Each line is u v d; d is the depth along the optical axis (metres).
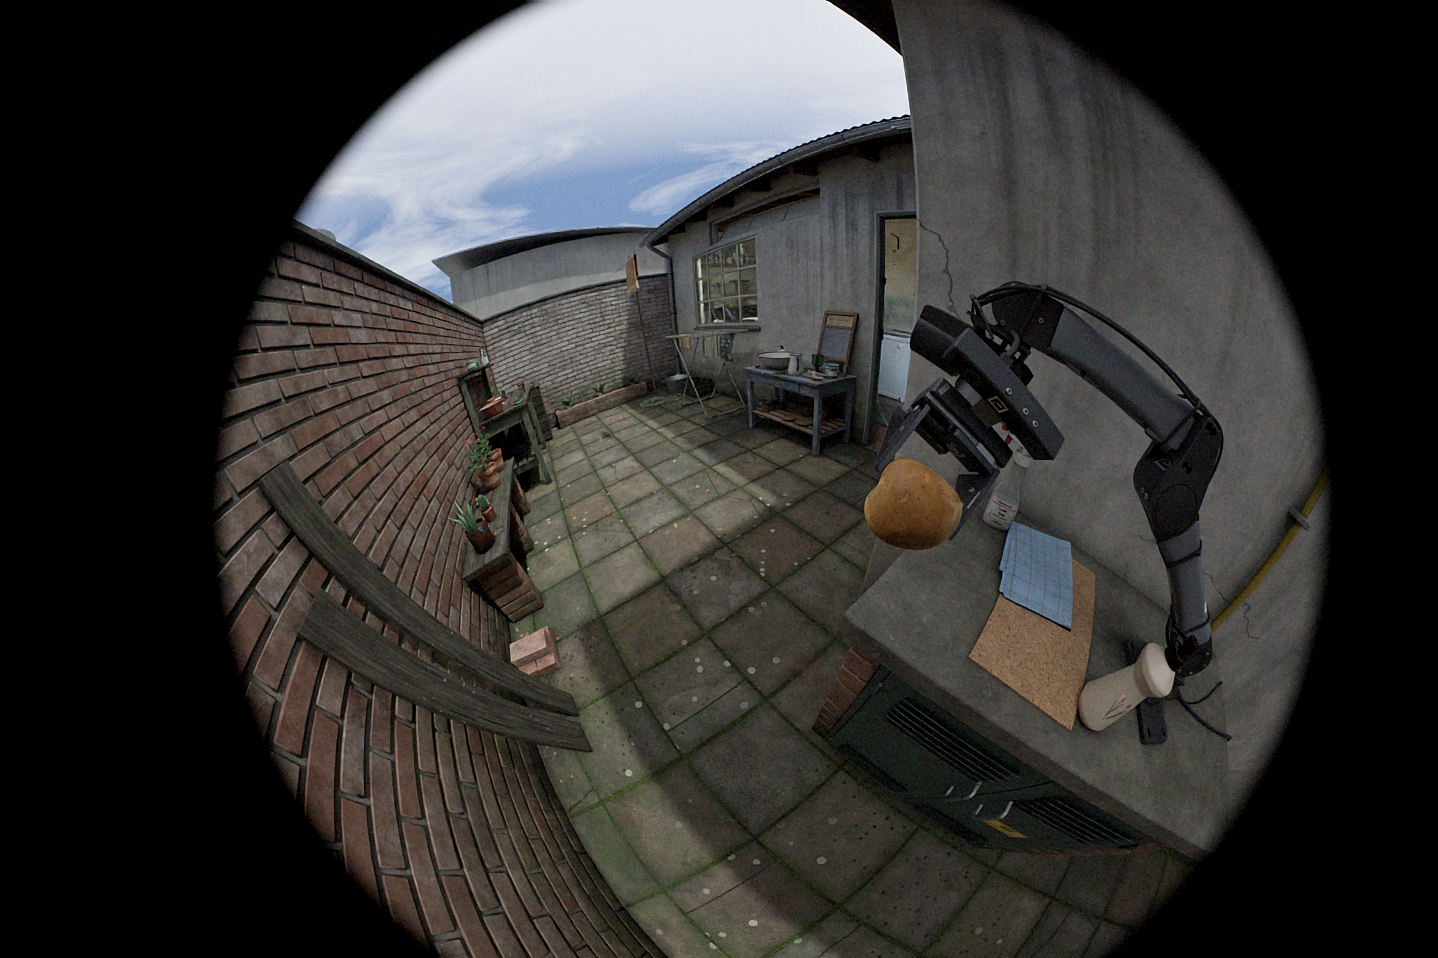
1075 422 0.337
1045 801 0.162
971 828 0.352
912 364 0.569
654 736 0.848
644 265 4.096
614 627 1.234
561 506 2.016
